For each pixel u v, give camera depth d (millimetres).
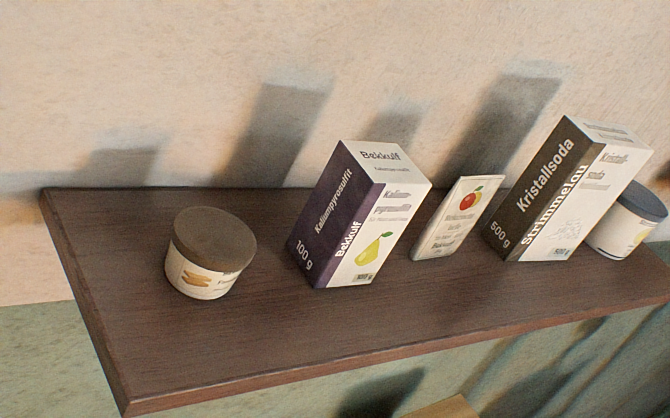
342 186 669
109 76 610
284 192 816
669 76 1119
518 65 897
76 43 574
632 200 1013
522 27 850
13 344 777
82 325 813
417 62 797
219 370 576
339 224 673
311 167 828
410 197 679
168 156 706
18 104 585
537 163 874
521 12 830
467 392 1672
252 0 631
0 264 691
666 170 1370
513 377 1774
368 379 1328
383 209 670
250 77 690
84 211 650
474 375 1615
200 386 556
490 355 1579
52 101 599
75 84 599
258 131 745
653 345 2301
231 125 720
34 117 601
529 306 856
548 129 1042
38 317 768
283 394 1192
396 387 1426
